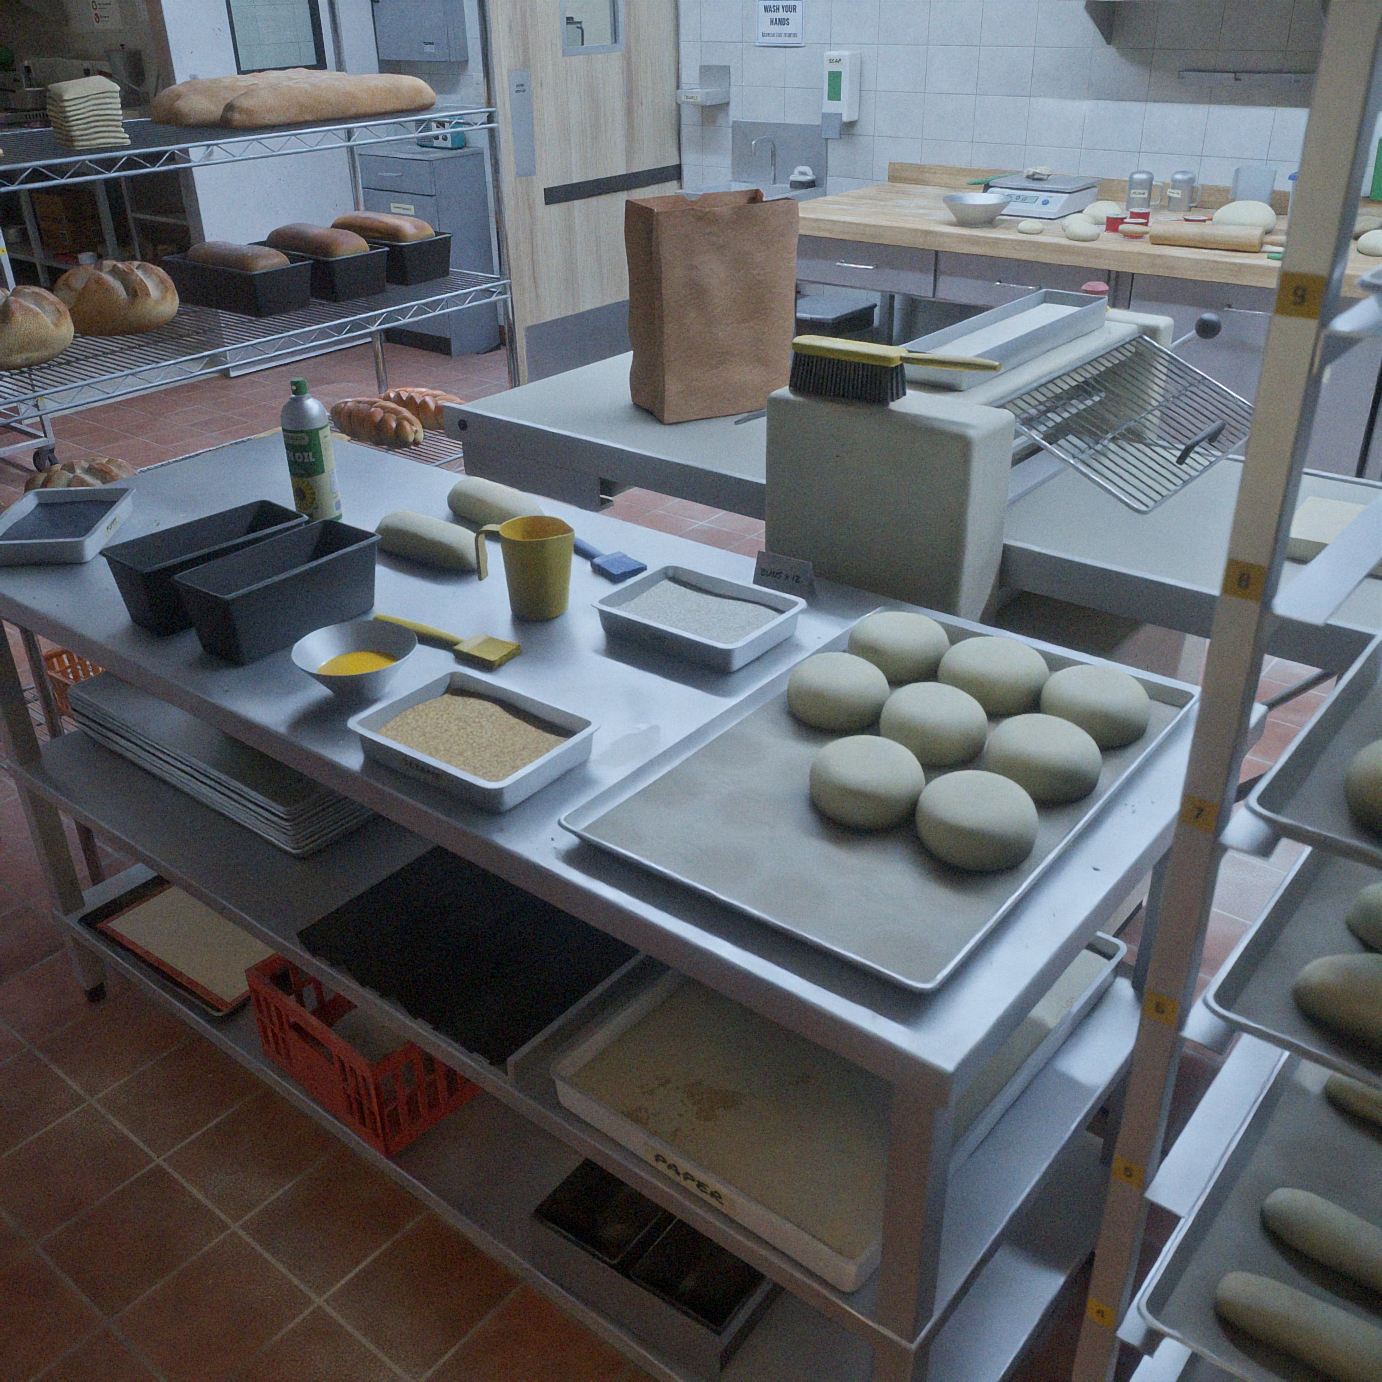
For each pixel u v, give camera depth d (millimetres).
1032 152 4503
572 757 1354
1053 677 1420
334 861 1885
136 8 7338
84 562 1883
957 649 1473
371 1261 1887
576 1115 1457
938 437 1668
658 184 5388
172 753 2005
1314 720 864
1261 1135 1162
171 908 2277
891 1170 1129
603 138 5079
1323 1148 1149
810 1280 1268
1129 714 1358
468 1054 1539
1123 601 1734
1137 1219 944
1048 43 4333
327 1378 1731
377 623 1562
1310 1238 1044
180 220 6836
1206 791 779
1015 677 1425
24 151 2194
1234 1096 1009
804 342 1785
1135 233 3710
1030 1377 1711
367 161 6135
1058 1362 1729
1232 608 726
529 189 4866
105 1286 1860
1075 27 4262
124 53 7003
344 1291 1845
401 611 1715
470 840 1278
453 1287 1847
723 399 2348
